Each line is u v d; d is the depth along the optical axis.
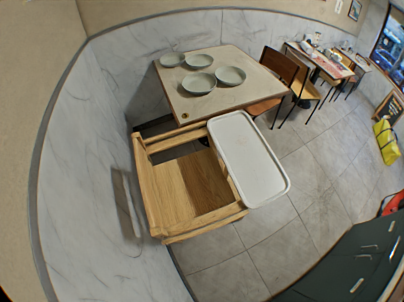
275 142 1.514
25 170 0.156
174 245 1.000
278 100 1.215
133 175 0.985
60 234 0.191
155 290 0.419
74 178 0.349
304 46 1.193
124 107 1.261
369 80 1.863
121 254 0.394
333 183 1.232
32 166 0.179
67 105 0.404
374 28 1.119
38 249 0.100
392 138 1.215
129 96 1.200
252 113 1.125
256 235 1.039
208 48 1.124
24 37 0.124
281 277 0.807
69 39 0.415
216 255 0.961
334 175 1.279
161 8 0.739
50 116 0.286
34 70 0.208
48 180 0.229
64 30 0.356
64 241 0.191
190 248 0.991
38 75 0.231
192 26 0.943
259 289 0.768
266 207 1.164
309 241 0.954
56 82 0.336
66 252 0.176
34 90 0.217
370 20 1.094
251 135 0.658
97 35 0.669
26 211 0.121
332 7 1.012
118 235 0.452
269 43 1.329
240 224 1.096
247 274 0.858
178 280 0.718
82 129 0.492
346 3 0.932
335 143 1.502
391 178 1.129
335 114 1.780
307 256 0.878
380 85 1.623
